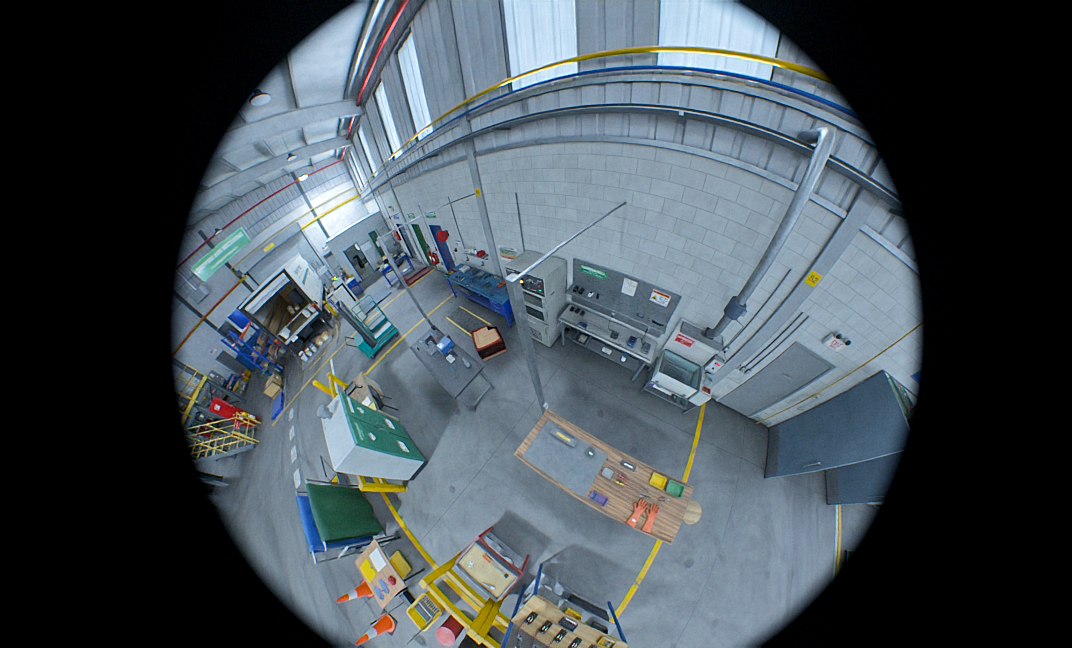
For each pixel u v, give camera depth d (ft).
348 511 4.716
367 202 25.677
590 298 10.792
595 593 4.378
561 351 14.016
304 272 16.289
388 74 5.067
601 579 4.853
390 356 14.562
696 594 3.179
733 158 3.120
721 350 7.714
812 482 4.221
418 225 19.819
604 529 6.615
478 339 13.275
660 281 8.142
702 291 7.004
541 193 8.529
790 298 4.122
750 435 8.010
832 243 2.095
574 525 6.920
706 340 7.530
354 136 12.540
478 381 12.776
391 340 15.861
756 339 6.087
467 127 7.066
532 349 4.672
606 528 6.636
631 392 11.524
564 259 10.591
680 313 8.474
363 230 22.772
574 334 14.123
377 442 6.115
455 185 11.132
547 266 10.184
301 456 7.456
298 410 10.188
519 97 5.004
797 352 4.787
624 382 12.033
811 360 4.317
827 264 2.498
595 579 4.891
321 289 20.807
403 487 7.723
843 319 2.623
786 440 5.836
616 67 2.792
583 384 12.218
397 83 5.599
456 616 2.387
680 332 8.304
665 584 4.033
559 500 7.853
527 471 8.958
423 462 8.682
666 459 8.513
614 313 11.089
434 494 7.857
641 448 9.189
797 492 4.408
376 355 14.715
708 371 8.732
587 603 3.740
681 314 8.469
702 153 3.647
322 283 24.643
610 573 5.008
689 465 7.982
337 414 5.492
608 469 6.466
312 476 6.738
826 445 3.127
